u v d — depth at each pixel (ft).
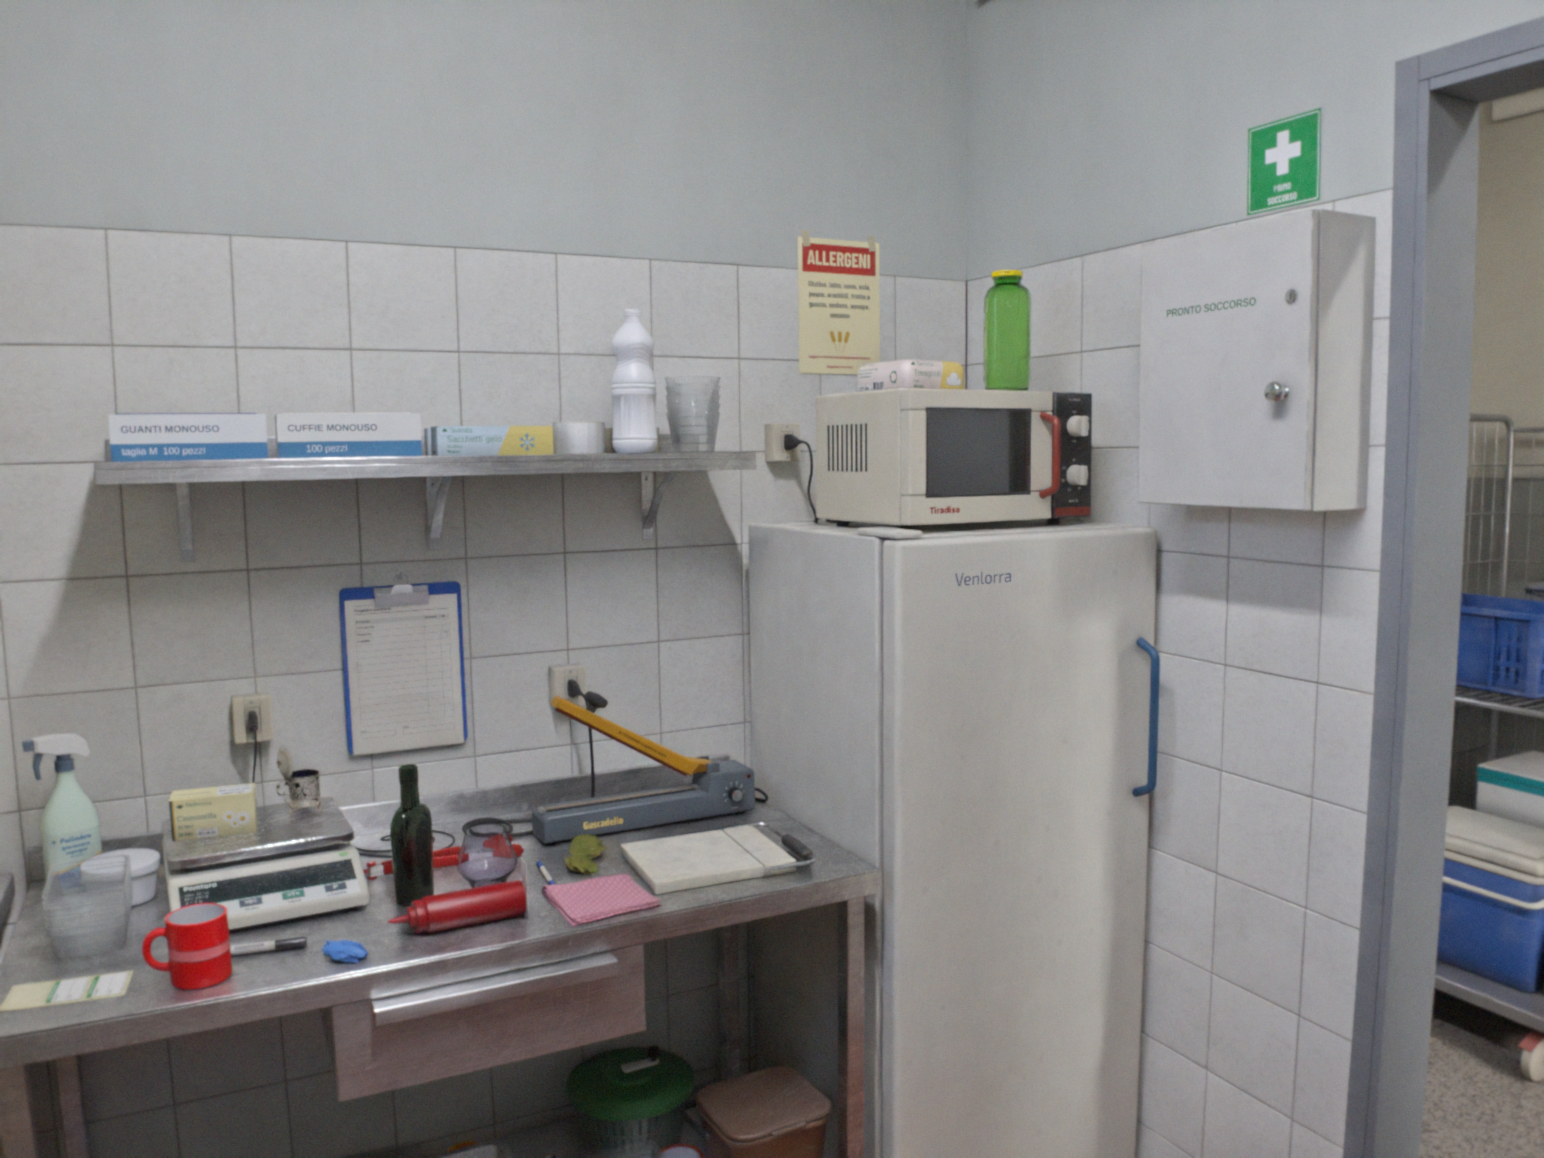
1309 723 6.396
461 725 7.453
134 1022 4.852
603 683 7.922
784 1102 6.947
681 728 8.219
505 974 5.602
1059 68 7.853
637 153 7.670
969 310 8.948
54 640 6.400
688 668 8.199
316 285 6.853
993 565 6.669
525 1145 7.615
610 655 7.926
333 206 6.850
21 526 6.273
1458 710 12.338
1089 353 7.794
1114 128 7.434
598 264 7.626
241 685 6.875
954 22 8.687
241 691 6.879
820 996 7.499
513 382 7.447
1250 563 6.701
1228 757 6.929
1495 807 10.693
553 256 7.486
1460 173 5.657
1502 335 11.645
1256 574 6.666
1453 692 6.017
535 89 7.324
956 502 6.889
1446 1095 9.089
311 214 6.799
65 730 6.466
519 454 6.801
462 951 5.488
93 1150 6.716
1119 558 7.105
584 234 7.562
